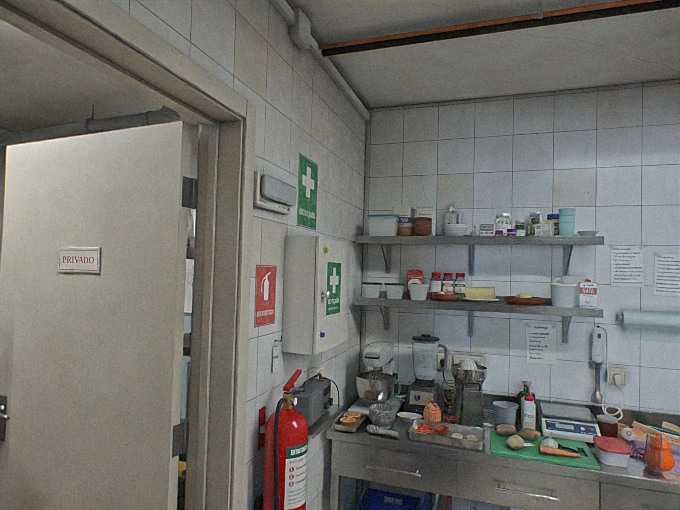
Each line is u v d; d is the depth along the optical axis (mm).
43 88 2577
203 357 1389
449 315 2549
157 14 1038
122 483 1441
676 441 2011
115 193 1504
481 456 1855
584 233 2129
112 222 1504
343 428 2065
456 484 1912
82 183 1572
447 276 2486
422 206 2505
